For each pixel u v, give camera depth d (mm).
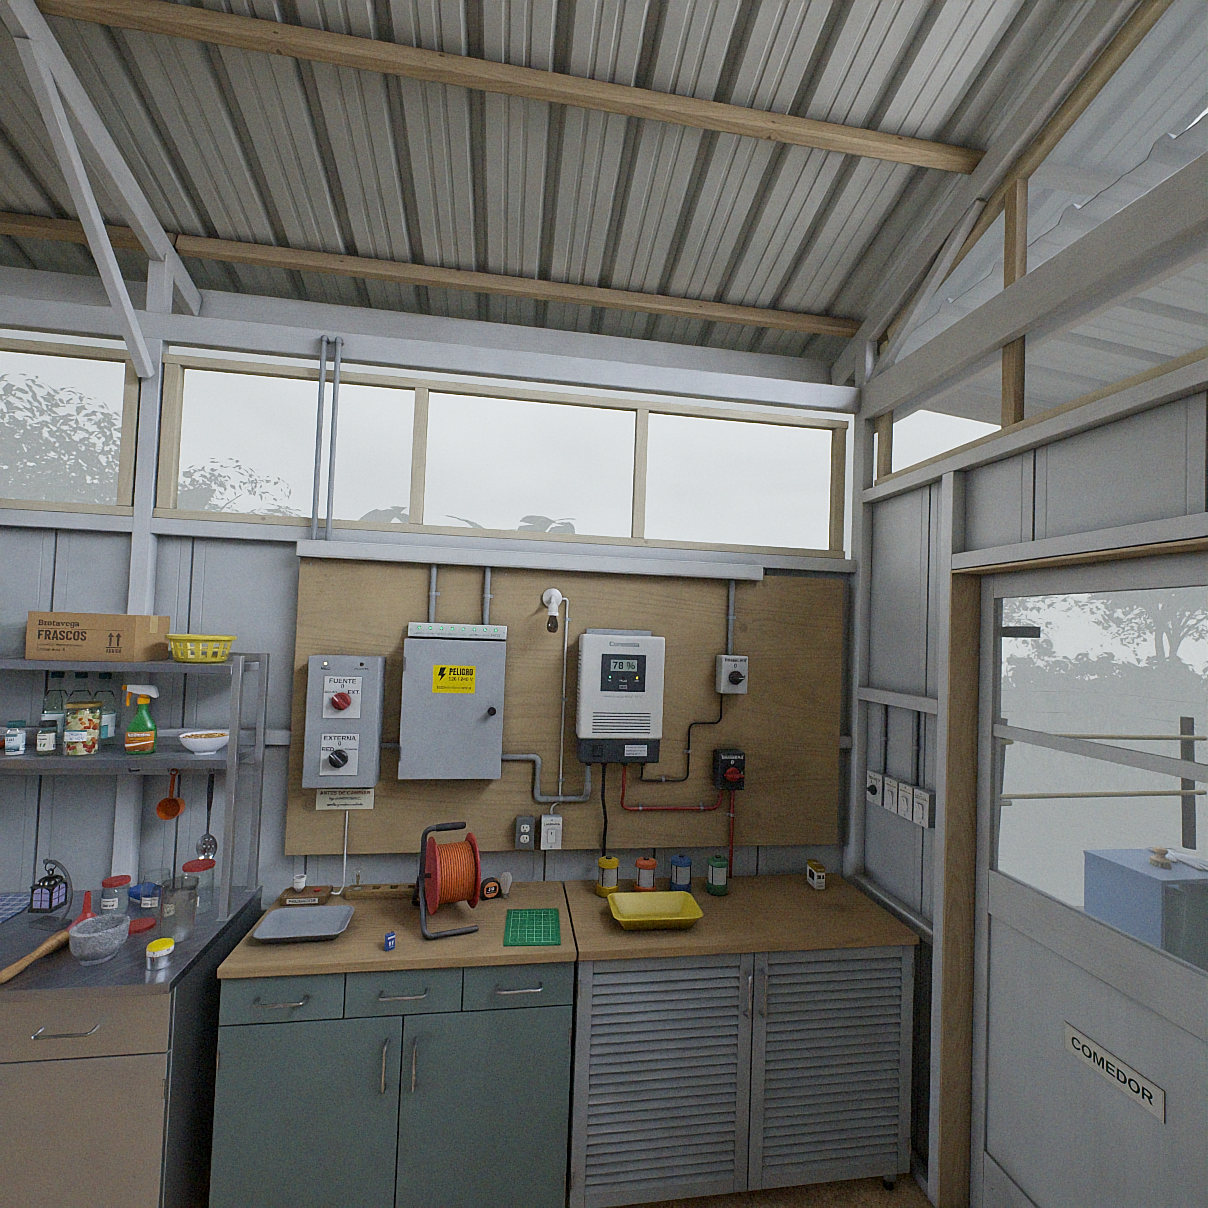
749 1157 1907
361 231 2251
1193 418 1358
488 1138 1783
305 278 2440
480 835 2279
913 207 2190
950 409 2712
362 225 2228
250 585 2236
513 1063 1800
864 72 1797
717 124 1857
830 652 2521
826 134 1894
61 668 1843
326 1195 1710
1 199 2121
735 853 2507
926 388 2229
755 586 2476
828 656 2519
